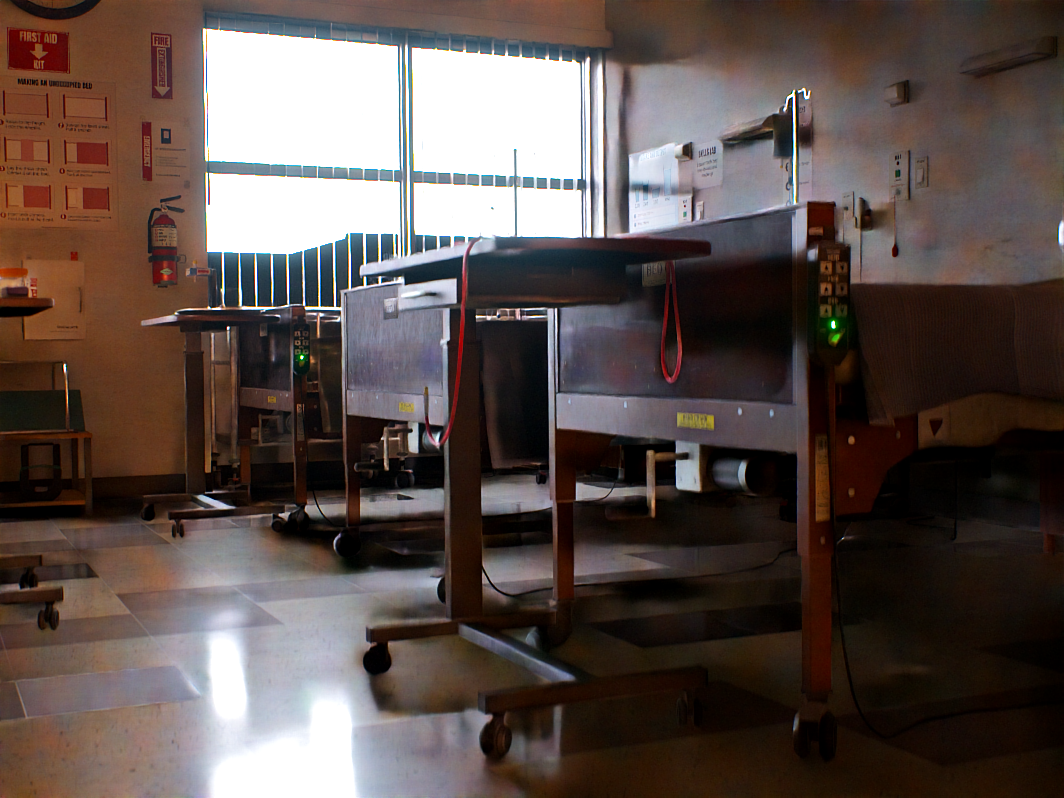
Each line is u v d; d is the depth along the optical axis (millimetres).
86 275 5941
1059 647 2816
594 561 4053
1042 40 4490
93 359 5961
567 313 2795
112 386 5998
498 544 4439
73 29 5894
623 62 7245
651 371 2482
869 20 5389
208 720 2313
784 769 2009
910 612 3210
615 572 3844
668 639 2933
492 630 2595
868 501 2089
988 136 4809
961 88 4927
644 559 4083
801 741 2028
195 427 5243
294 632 3047
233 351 6048
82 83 5914
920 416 2132
